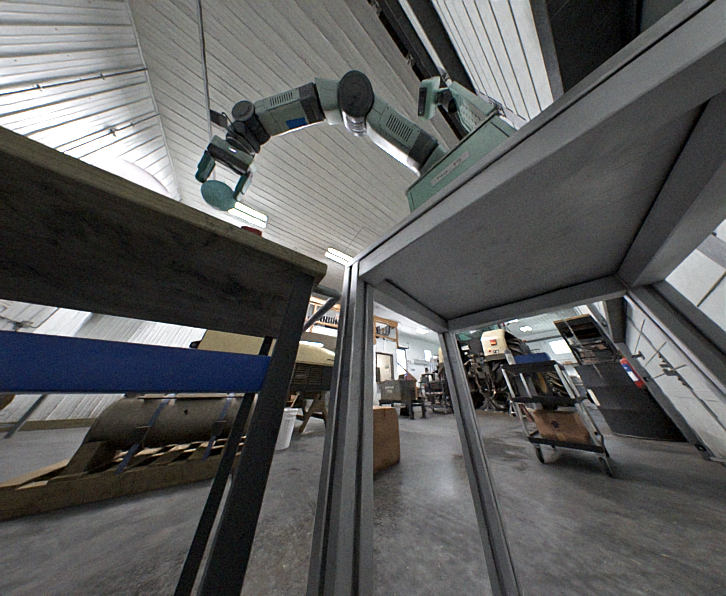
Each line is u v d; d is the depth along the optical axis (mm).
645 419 2057
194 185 4644
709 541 650
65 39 2080
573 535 683
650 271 258
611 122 114
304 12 2541
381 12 2439
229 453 447
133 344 171
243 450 171
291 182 4598
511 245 259
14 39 1781
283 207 5212
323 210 5308
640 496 930
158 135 3624
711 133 135
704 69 96
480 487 343
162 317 463
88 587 514
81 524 766
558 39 247
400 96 3277
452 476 1171
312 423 3305
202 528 379
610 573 540
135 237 227
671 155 161
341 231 6002
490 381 5585
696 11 100
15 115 1934
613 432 2279
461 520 769
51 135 2245
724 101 123
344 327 239
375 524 750
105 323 3778
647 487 1016
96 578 539
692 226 188
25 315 2648
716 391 234
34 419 2927
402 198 5001
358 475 162
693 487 1011
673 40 102
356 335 219
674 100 106
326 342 8058
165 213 199
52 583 526
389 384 4418
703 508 831
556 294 368
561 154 130
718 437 966
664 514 794
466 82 1027
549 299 373
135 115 3084
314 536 145
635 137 121
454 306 441
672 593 485
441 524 746
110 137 2853
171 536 697
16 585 521
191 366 189
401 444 1908
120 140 2990
